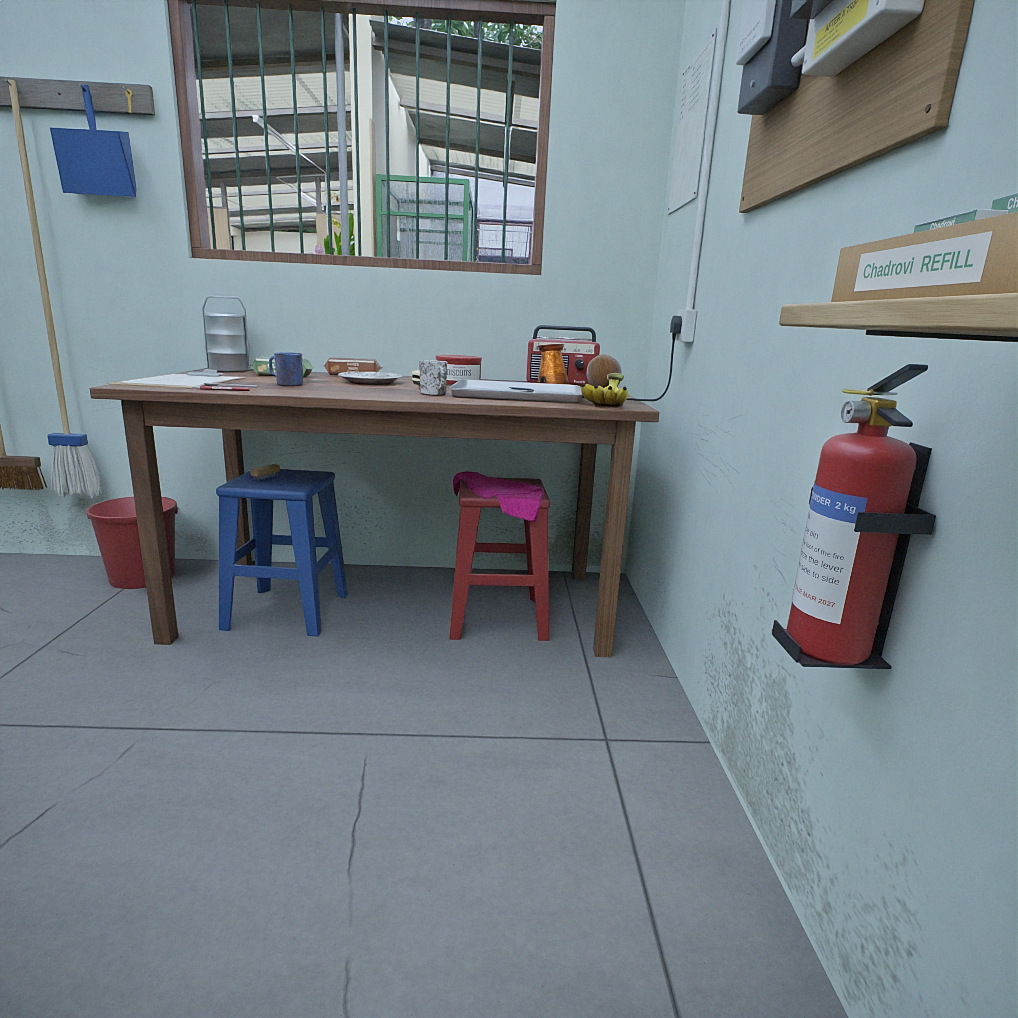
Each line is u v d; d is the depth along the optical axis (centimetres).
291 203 985.7
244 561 237.8
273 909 103.8
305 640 188.8
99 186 201.2
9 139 202.0
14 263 212.9
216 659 176.4
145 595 212.9
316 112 557.3
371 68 356.0
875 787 87.2
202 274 215.2
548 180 209.0
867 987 87.3
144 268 214.2
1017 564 65.1
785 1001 93.2
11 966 93.0
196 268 214.6
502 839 119.9
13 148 202.8
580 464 233.1
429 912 104.5
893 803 83.3
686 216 185.9
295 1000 90.3
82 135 194.4
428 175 648.3
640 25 196.7
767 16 111.5
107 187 201.4
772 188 123.2
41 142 202.5
